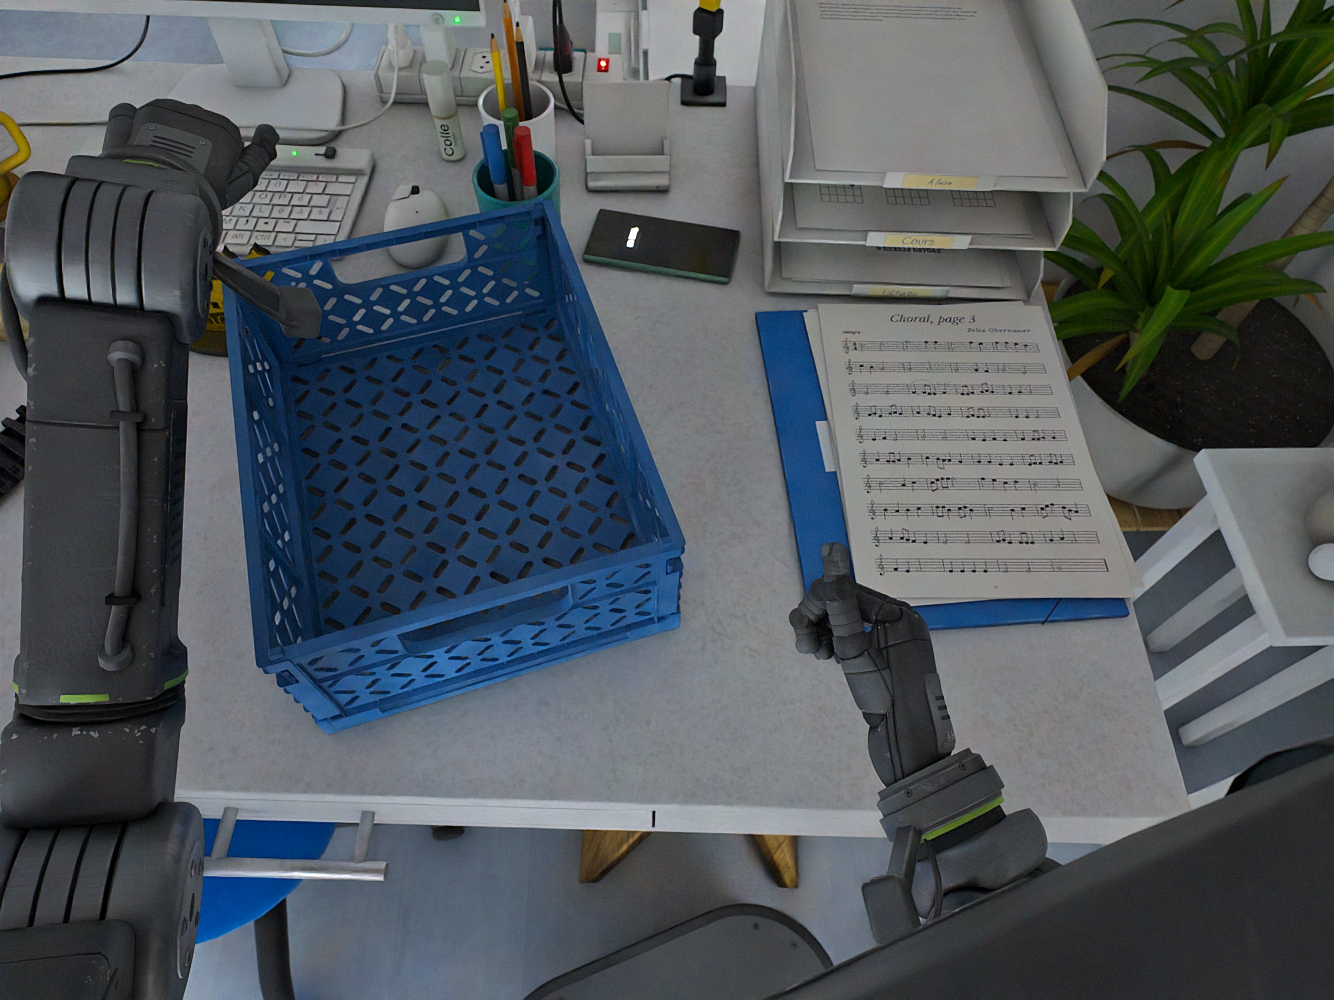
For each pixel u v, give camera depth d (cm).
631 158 87.4
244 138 89.9
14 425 68.0
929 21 83.2
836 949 128.6
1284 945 10.6
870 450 70.8
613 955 105.4
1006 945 10.6
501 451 70.0
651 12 129.2
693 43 125.2
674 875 133.3
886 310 79.2
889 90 77.1
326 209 84.2
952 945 12.0
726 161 91.6
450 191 87.8
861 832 62.7
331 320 70.9
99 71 96.8
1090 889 11.3
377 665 52.3
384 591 64.1
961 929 15.1
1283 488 107.2
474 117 94.3
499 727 59.0
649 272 82.5
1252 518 104.7
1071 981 10.3
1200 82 128.7
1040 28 80.6
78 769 36.4
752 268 83.2
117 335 36.1
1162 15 144.5
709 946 106.2
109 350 35.6
